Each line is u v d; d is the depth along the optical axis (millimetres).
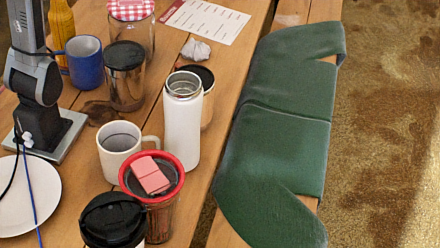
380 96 2312
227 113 1072
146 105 1072
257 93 1542
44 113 907
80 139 993
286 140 1432
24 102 902
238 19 1316
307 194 1300
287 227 1228
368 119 2199
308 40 1772
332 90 1591
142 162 779
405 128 2176
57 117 951
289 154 1396
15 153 955
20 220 853
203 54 1176
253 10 1352
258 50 1720
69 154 964
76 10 1299
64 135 975
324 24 1836
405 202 1895
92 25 1257
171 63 1174
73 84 1088
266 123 1472
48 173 916
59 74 886
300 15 1888
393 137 2133
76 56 1020
